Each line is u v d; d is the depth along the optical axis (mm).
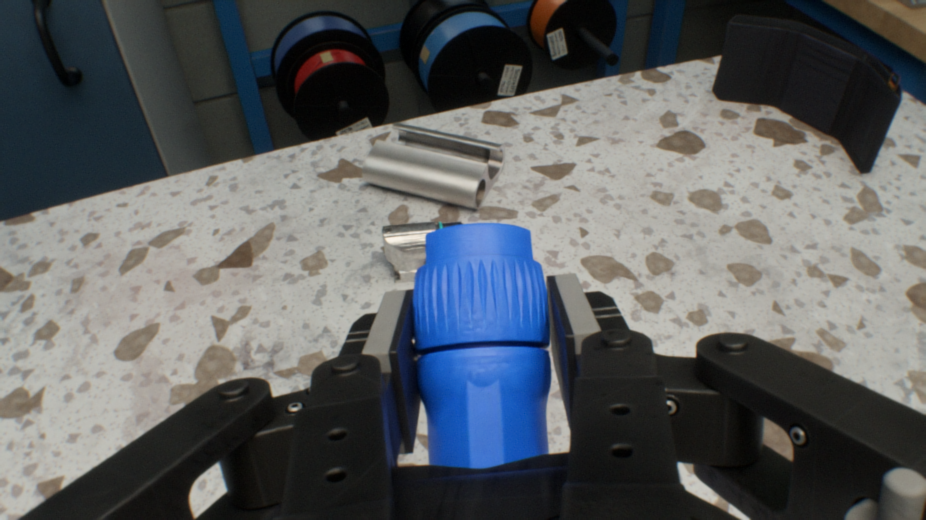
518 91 1201
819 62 577
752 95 638
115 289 481
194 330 451
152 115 778
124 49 694
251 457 105
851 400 85
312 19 1143
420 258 466
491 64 1143
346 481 73
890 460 72
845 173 564
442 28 1131
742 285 470
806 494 86
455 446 129
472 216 530
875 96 531
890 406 82
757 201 537
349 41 1123
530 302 136
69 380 421
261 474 106
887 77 514
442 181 522
